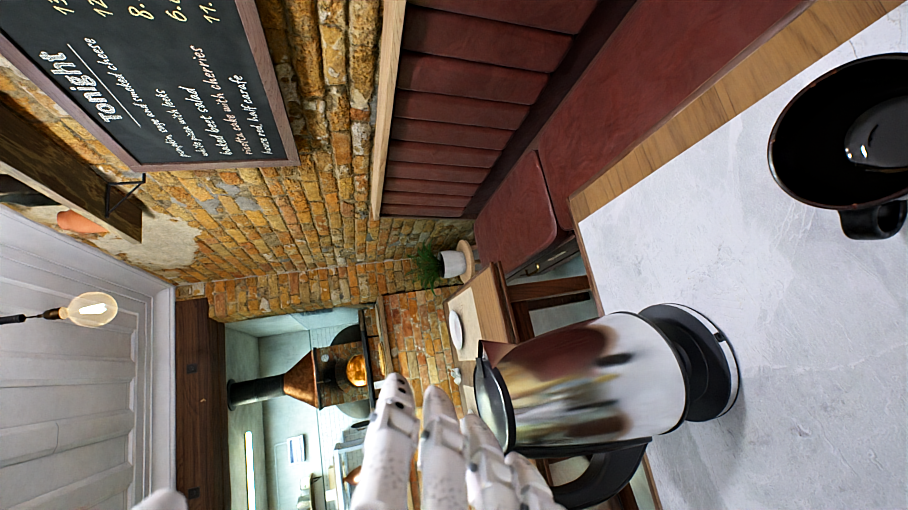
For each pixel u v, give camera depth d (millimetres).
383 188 1702
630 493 1190
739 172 400
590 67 1016
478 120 1253
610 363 397
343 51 1092
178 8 839
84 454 1970
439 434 122
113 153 1239
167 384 2683
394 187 1691
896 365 301
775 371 390
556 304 1781
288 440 6108
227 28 906
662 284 516
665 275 510
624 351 406
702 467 490
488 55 998
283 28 995
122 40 885
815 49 328
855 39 301
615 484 427
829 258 335
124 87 1013
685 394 403
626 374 392
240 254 2516
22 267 1701
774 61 359
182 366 2744
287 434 6215
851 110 297
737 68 391
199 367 2769
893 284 297
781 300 376
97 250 2036
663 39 779
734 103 398
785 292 372
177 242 2130
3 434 1525
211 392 2751
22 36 834
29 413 1677
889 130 284
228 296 2970
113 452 2195
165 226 1922
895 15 279
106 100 1042
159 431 2576
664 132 486
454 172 1579
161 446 2561
